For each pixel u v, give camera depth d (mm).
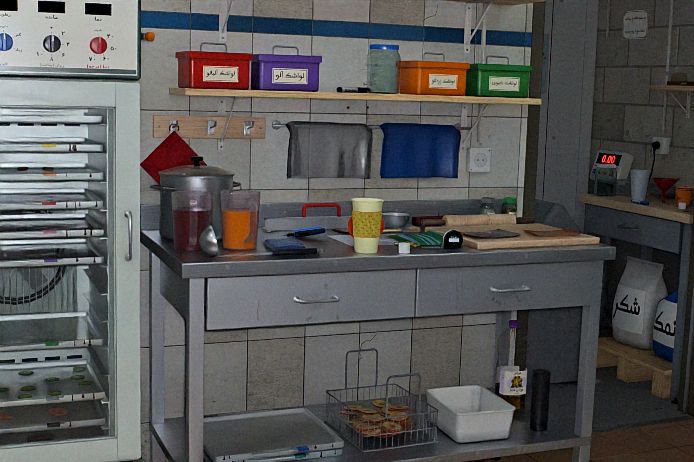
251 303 2629
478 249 2897
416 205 3421
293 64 3013
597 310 3072
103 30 2403
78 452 2529
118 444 2565
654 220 4445
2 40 2291
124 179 2475
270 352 3318
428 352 3544
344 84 3280
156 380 3112
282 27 3173
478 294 2887
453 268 2843
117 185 2470
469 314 3585
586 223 4948
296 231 3029
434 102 3413
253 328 3282
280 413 3180
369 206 2745
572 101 5521
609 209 4750
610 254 3029
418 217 3364
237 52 3130
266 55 2978
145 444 3200
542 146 5489
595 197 4832
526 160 3576
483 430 3049
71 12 2369
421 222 3268
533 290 2956
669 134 5001
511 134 3544
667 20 4987
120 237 2492
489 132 3510
